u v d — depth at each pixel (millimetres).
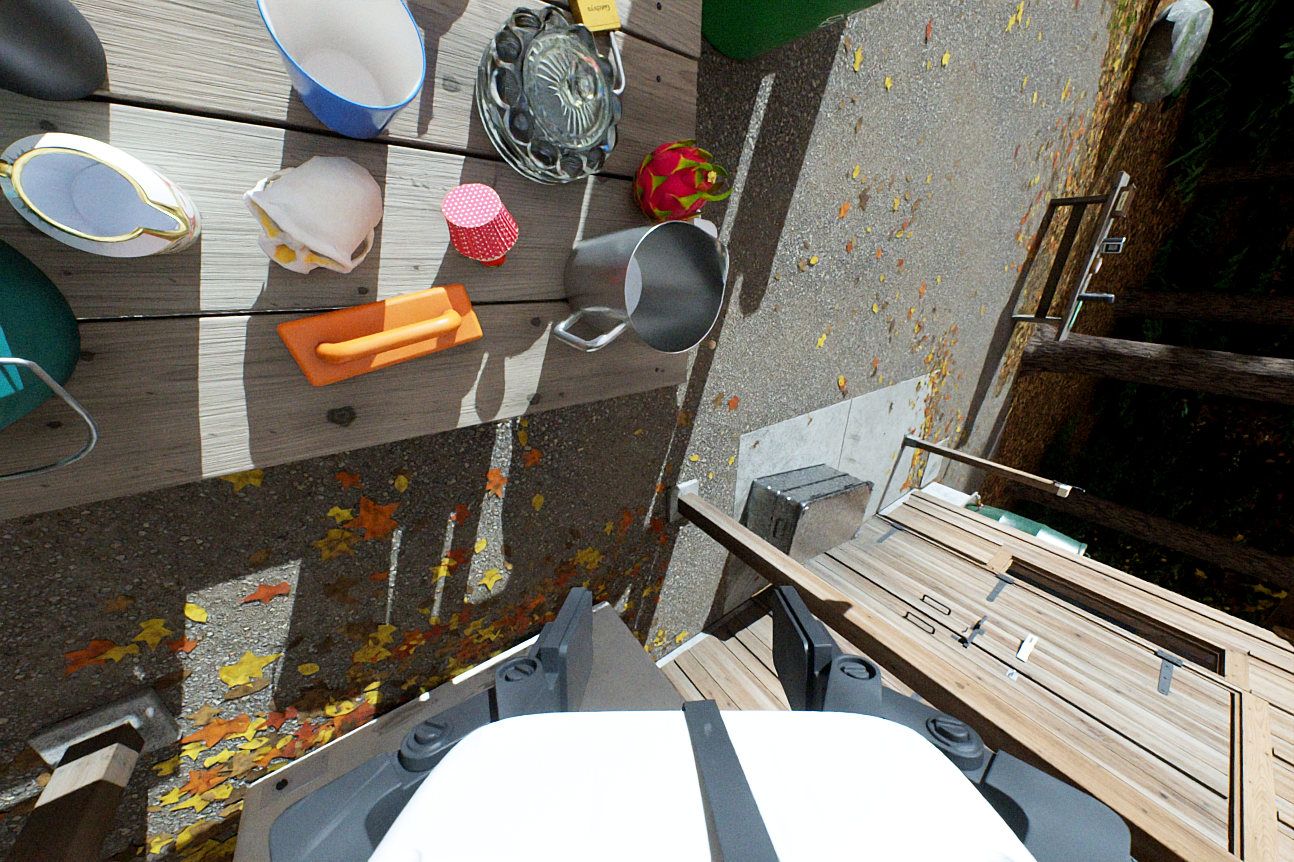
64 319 290
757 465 2318
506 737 77
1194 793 1775
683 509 1927
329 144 356
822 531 2314
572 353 557
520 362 518
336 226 317
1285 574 5178
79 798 834
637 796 63
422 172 400
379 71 346
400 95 335
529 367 527
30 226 282
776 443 2365
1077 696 2171
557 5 429
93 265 302
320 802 80
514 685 102
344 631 1243
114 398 328
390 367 435
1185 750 1934
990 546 3326
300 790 1169
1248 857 1571
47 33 227
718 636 2485
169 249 290
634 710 1391
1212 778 1829
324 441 421
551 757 71
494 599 1534
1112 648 2449
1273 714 2096
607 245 434
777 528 2214
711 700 86
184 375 347
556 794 64
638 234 398
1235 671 2301
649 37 489
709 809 60
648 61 496
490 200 393
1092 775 898
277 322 371
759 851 51
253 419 382
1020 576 3250
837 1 1077
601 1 431
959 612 2687
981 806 63
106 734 946
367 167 375
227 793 1185
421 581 1339
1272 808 1716
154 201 259
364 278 399
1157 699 2161
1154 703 2141
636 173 507
